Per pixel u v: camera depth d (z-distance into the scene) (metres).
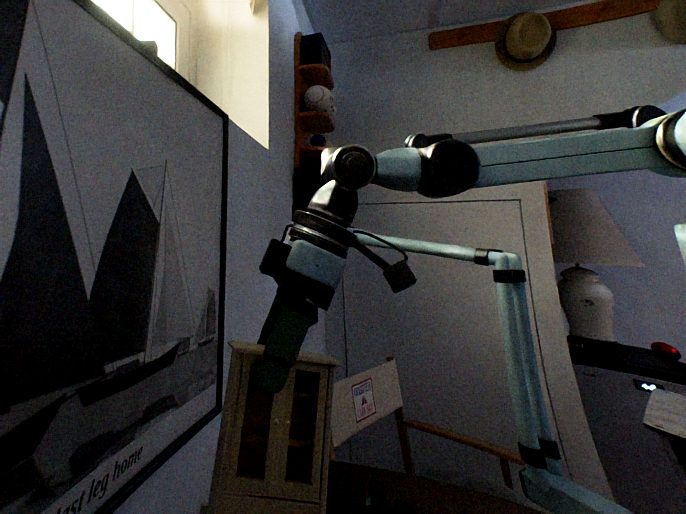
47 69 0.471
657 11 1.901
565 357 1.801
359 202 2.117
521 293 0.622
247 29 1.384
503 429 1.820
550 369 1.807
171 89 0.722
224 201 0.904
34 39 0.458
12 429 0.421
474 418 1.850
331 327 2.061
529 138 1.957
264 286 1.196
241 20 1.396
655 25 1.916
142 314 0.614
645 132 0.502
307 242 0.411
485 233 1.943
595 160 0.494
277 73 1.447
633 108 0.545
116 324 0.560
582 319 2.302
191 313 0.754
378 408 1.620
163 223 0.676
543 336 1.828
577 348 2.178
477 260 0.618
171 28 1.329
